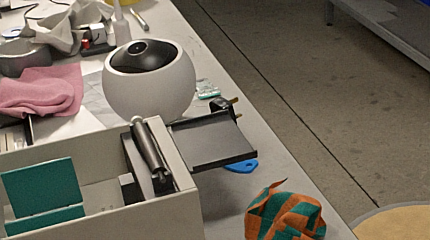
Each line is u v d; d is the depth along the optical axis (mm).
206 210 899
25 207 884
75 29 1417
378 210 1268
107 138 915
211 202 913
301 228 783
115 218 756
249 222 814
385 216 1246
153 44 1032
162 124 906
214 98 1165
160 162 796
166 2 1591
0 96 1192
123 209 754
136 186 868
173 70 1018
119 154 934
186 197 774
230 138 862
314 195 908
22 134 1099
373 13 3315
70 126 1123
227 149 840
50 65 1332
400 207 1265
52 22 1442
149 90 1008
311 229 813
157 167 786
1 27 1540
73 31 1382
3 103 1133
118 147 928
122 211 754
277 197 825
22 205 881
